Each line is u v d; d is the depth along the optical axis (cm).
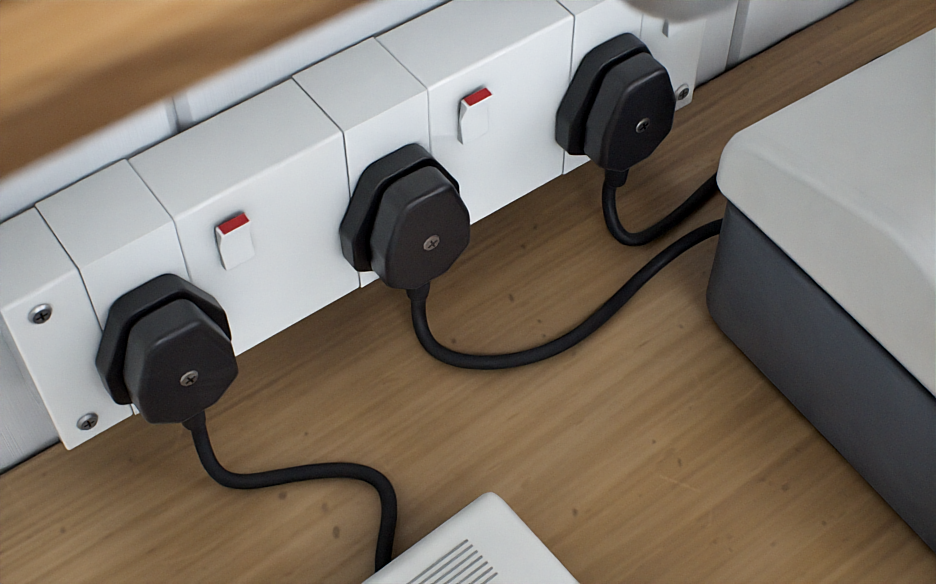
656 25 53.1
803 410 52.9
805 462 52.7
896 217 43.1
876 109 47.6
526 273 58.2
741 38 65.2
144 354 43.7
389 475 52.4
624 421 53.8
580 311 57.0
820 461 52.7
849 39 67.1
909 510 49.6
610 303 56.5
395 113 46.9
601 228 59.7
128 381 45.1
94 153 44.4
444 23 49.1
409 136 48.3
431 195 47.3
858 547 50.5
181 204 44.0
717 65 65.5
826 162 45.7
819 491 51.9
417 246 48.8
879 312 45.5
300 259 49.3
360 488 52.0
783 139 47.0
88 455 52.8
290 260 49.0
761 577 49.8
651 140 53.9
